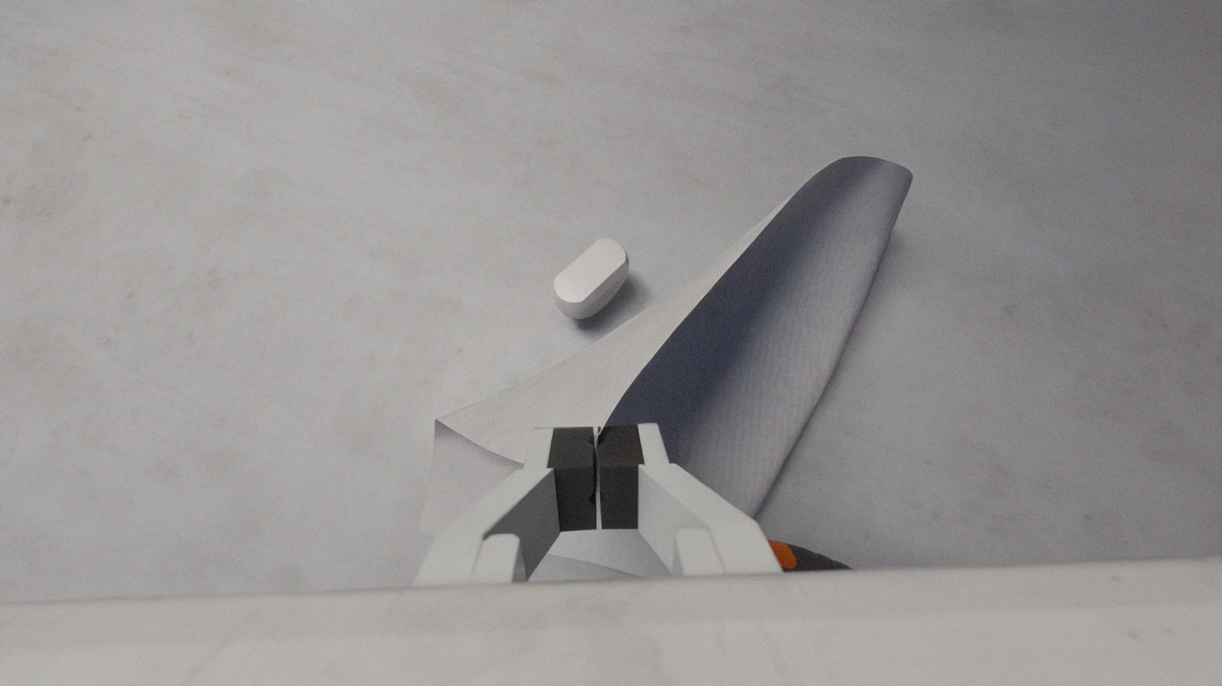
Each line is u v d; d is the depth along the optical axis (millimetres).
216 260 307
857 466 241
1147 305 266
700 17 372
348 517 244
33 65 387
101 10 410
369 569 234
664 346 242
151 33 396
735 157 319
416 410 263
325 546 239
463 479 245
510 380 267
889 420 249
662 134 329
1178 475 233
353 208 318
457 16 386
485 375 269
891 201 216
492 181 321
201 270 305
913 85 335
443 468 245
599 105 342
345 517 244
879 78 339
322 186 326
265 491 250
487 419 177
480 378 268
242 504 249
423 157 331
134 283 303
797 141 321
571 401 132
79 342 289
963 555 224
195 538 243
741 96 339
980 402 250
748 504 210
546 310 282
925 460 241
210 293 298
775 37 360
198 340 286
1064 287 273
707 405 239
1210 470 233
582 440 85
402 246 304
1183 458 236
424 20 386
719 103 337
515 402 177
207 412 268
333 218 315
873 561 225
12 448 266
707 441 229
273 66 374
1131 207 290
